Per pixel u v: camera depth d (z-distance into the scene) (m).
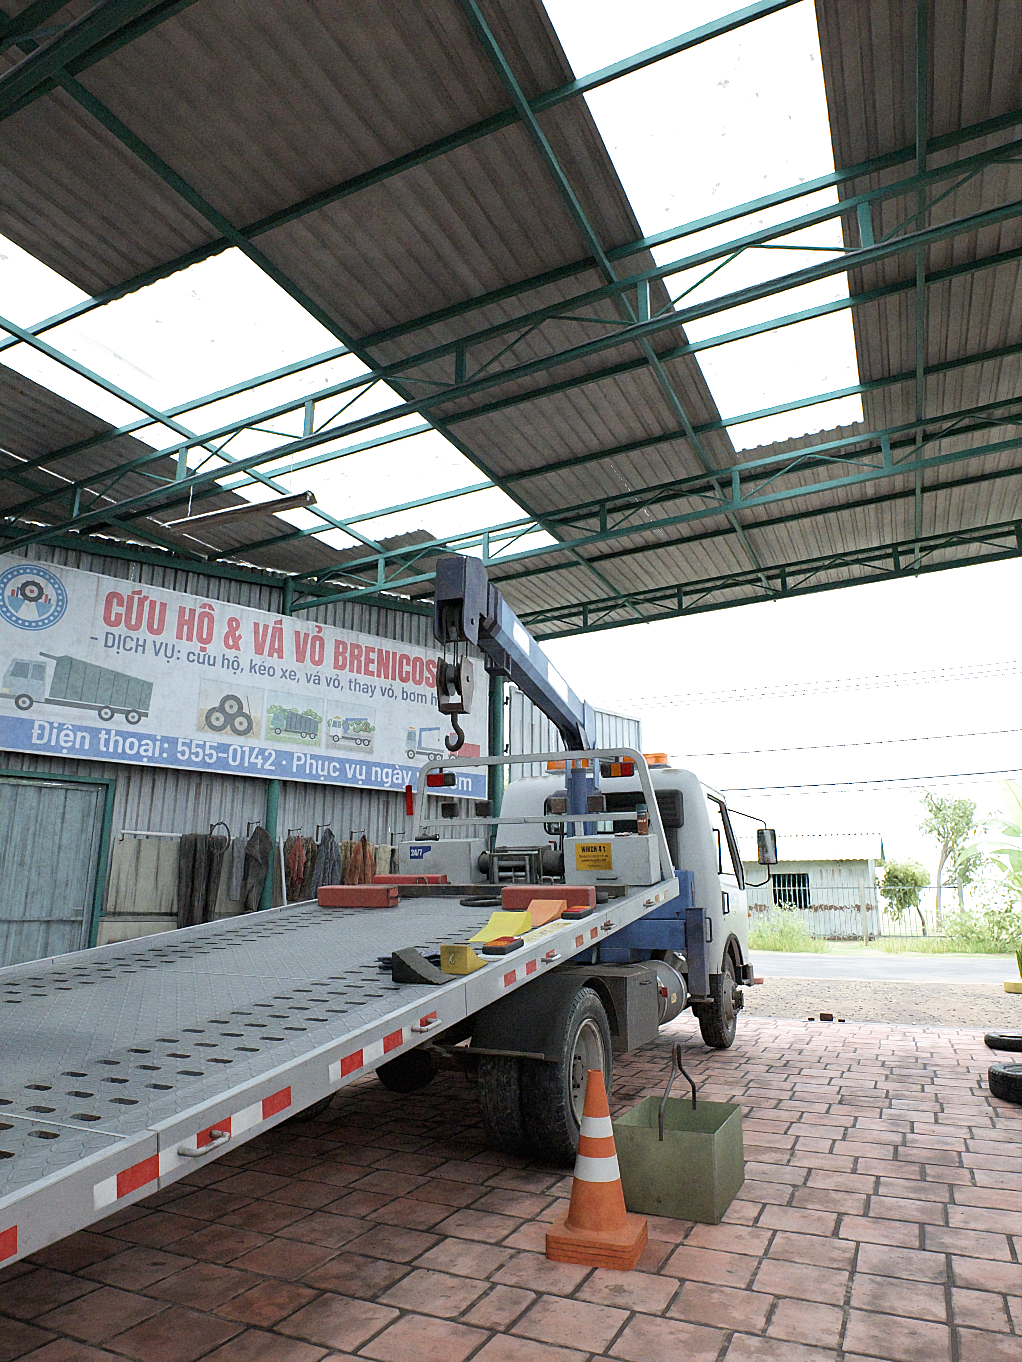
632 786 7.162
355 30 3.511
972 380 6.325
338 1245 2.844
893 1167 3.717
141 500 6.431
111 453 6.713
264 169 4.172
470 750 10.138
